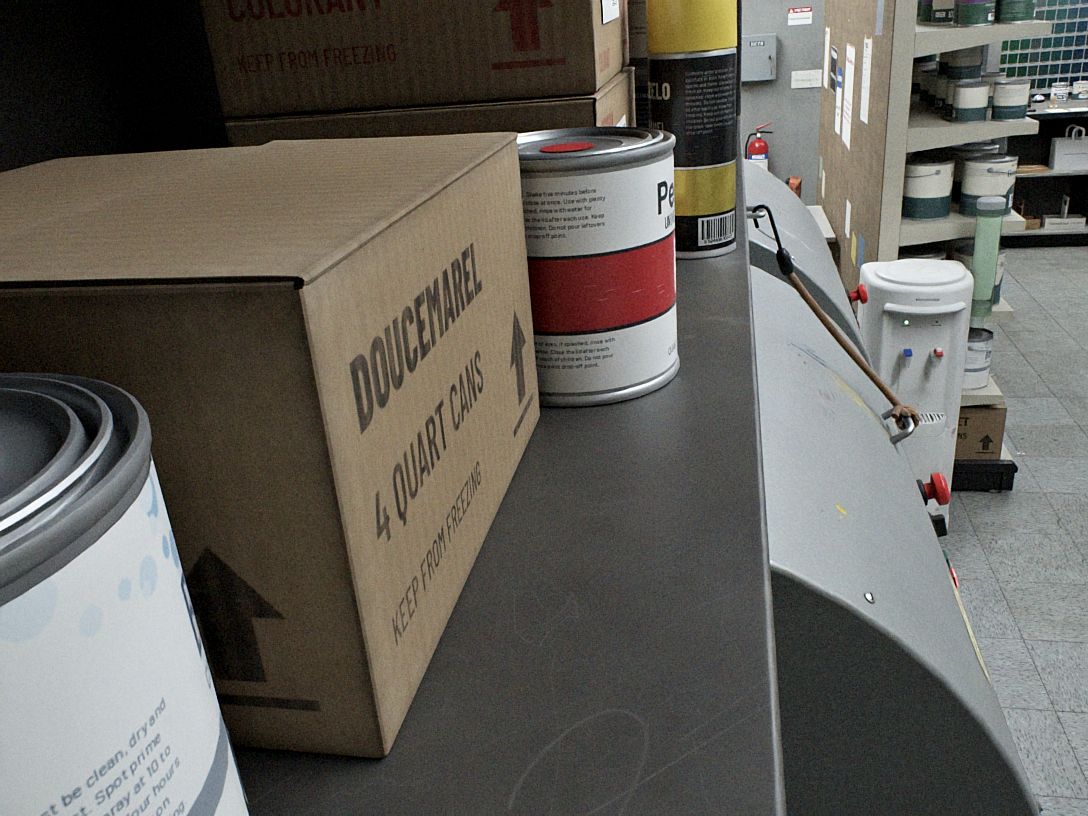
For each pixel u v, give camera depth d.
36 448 0.171
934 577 0.712
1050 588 2.972
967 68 3.130
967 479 3.534
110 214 0.286
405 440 0.267
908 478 0.906
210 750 0.183
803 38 6.530
